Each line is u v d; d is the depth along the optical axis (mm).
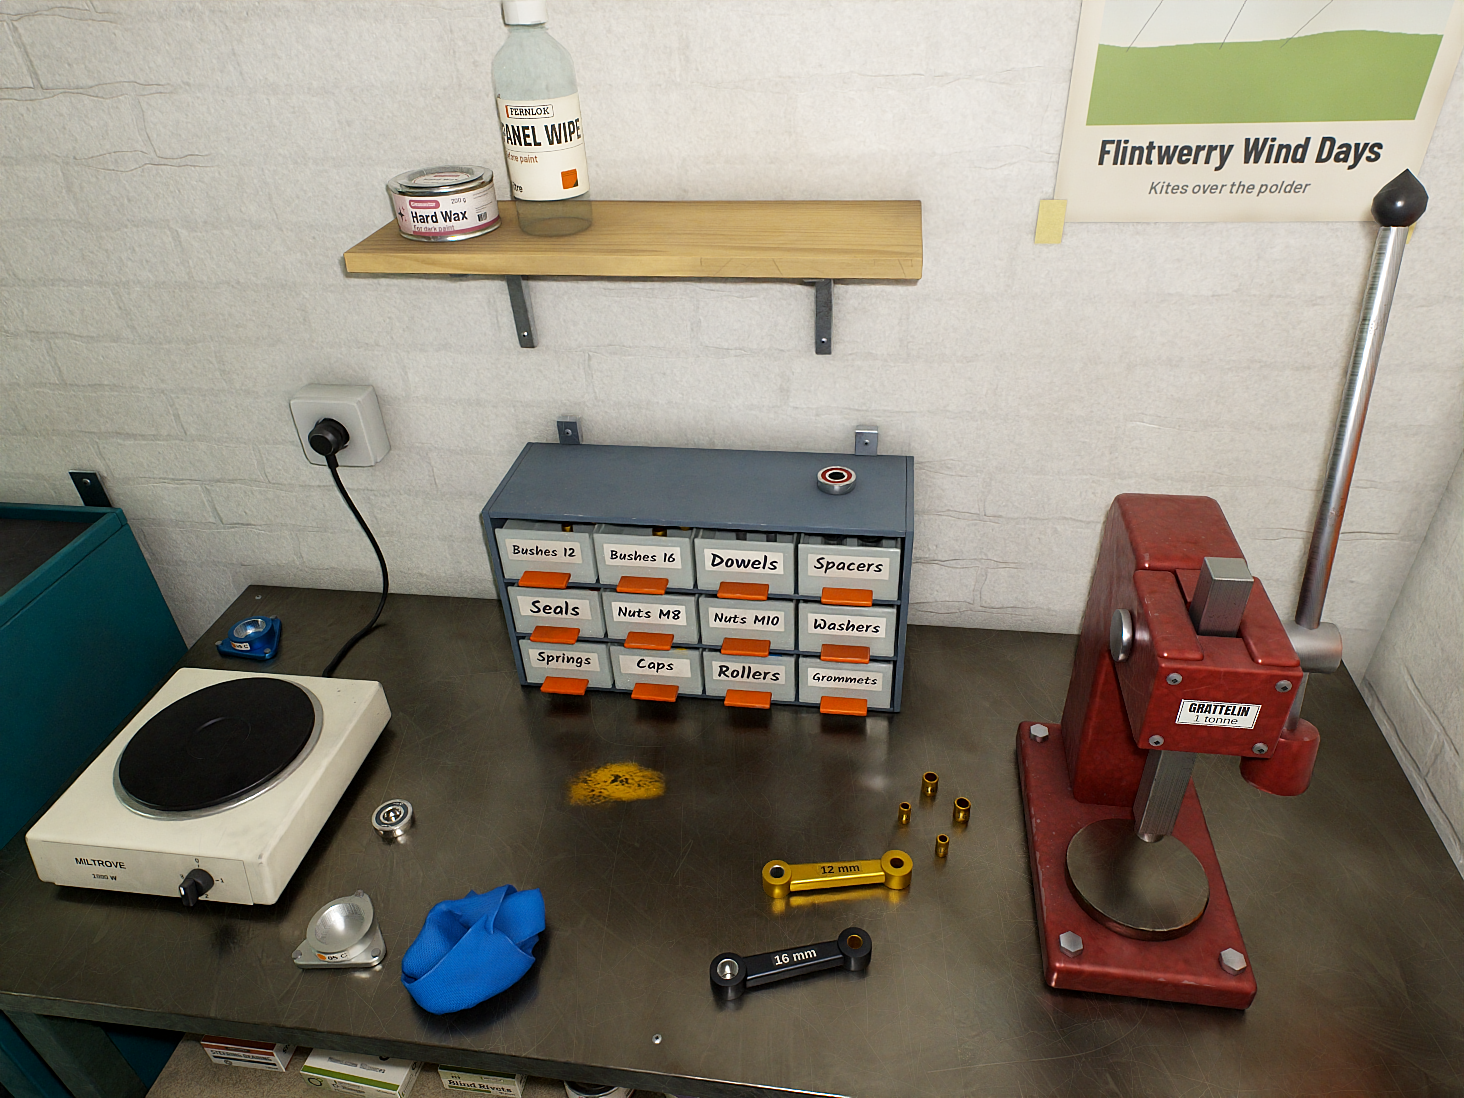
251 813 908
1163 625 672
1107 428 1021
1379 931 838
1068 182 888
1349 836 919
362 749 1024
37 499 1299
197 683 1063
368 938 852
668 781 1007
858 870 887
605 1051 777
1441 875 881
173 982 843
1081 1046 766
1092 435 1028
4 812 1088
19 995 840
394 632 1229
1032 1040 771
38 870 913
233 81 949
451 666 1170
